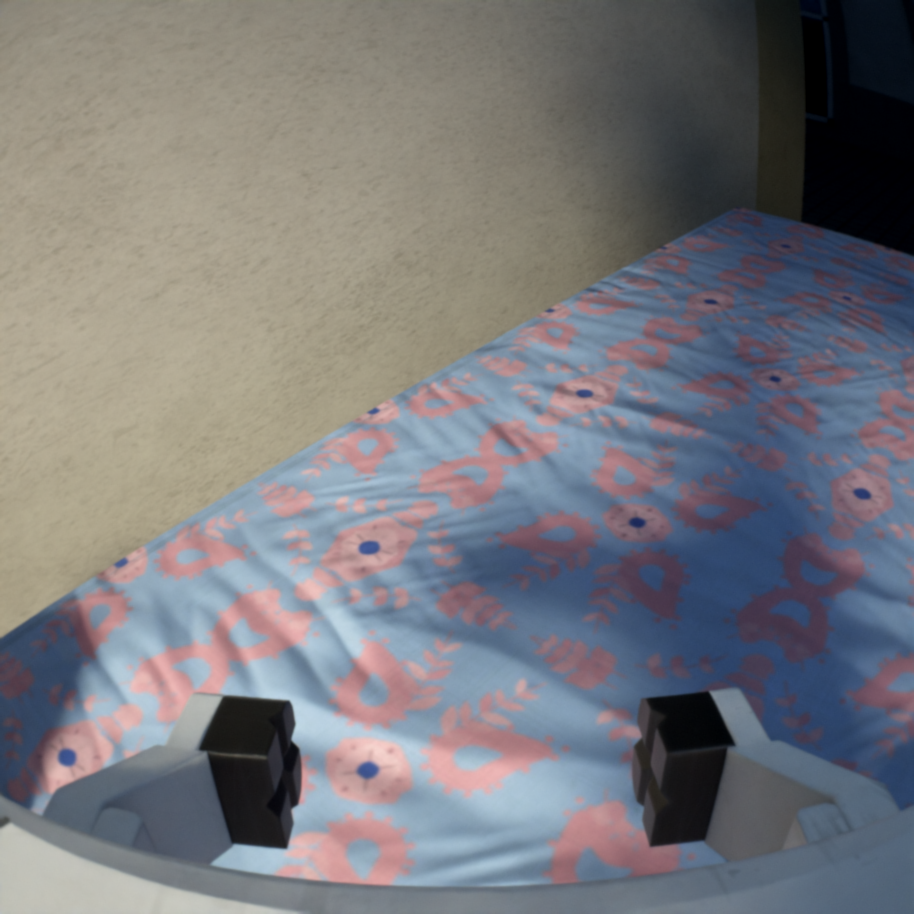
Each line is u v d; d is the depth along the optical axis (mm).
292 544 451
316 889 60
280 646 383
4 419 449
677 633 378
